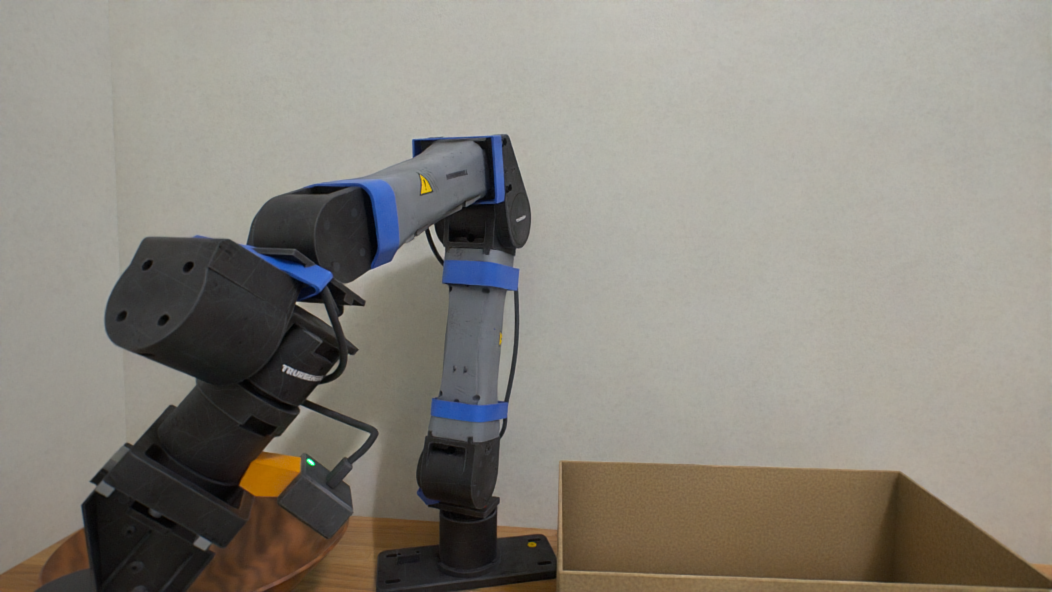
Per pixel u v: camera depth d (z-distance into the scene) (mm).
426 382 736
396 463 749
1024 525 677
